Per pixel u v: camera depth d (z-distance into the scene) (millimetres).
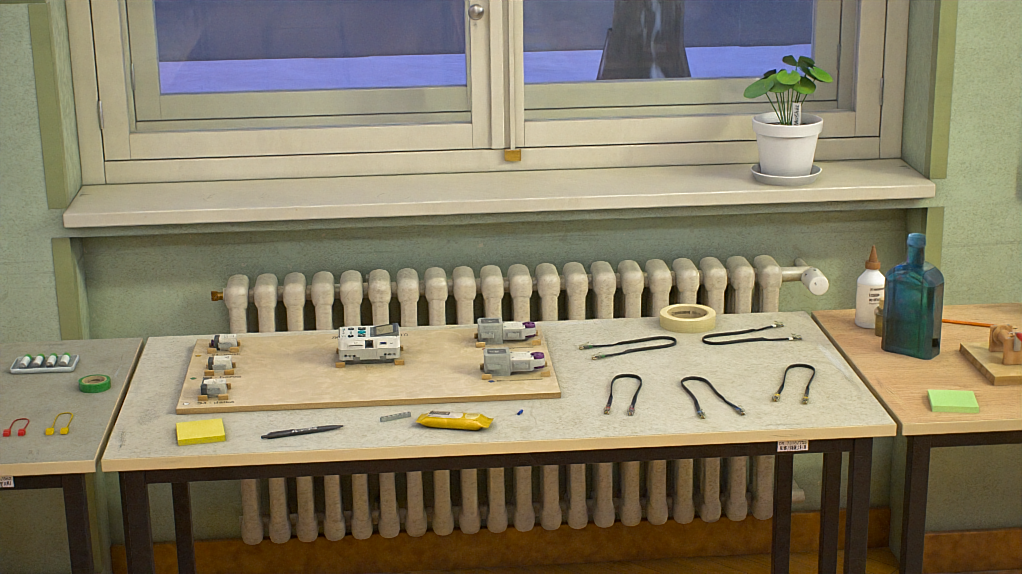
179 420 2804
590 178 3560
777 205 3497
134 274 3571
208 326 3620
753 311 3713
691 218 3636
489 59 3555
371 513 3682
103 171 3560
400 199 3410
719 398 2865
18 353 3138
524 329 3110
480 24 3532
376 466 2729
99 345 3175
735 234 3656
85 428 2775
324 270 3603
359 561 3798
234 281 3491
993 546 3762
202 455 2662
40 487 2692
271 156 3582
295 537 3770
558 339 3171
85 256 3551
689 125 3635
